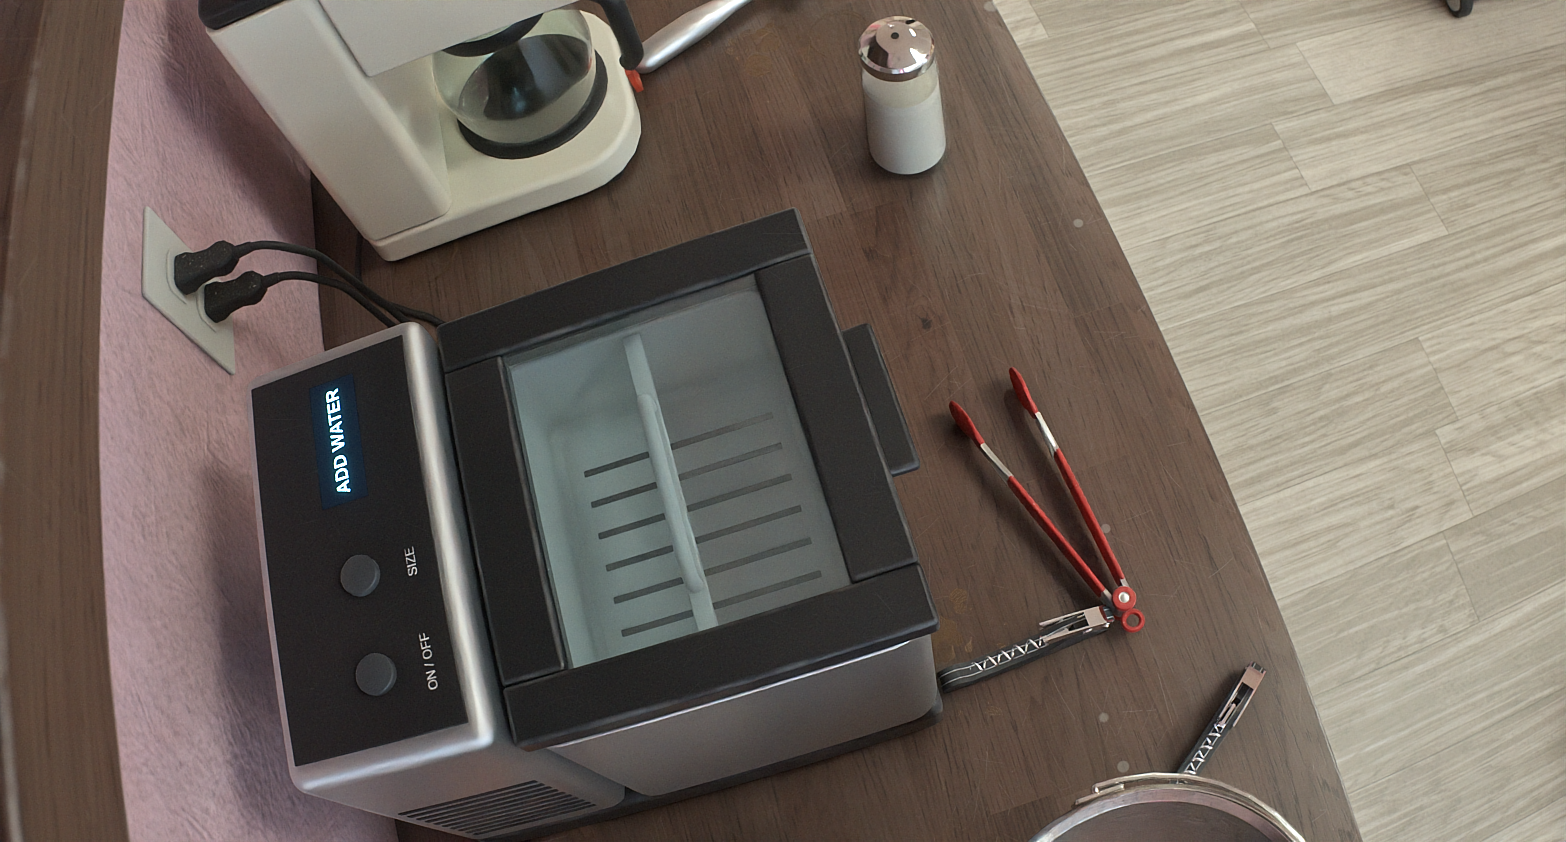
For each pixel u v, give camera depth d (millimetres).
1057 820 567
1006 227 921
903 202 945
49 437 238
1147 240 1914
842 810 767
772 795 778
